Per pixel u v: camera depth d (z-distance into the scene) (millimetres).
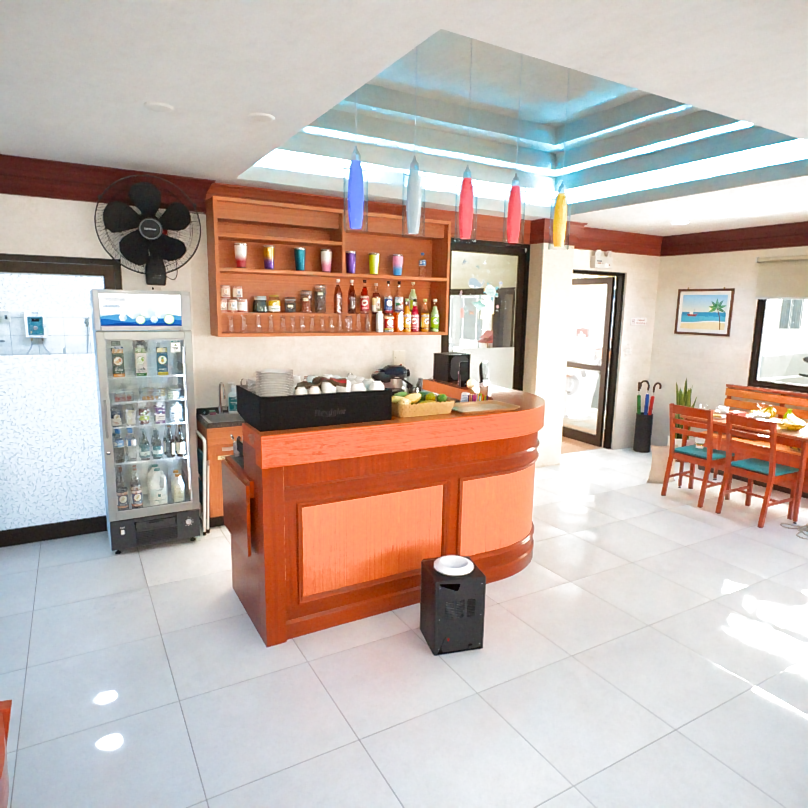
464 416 3395
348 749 2314
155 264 4097
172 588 3582
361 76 2314
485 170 5338
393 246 5351
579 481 5975
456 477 3479
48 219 3928
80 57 2186
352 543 3192
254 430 2912
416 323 5329
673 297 7119
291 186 4516
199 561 3961
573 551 4246
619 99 4405
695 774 2223
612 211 5371
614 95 4325
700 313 6821
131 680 2707
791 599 3598
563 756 2299
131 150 3527
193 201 4350
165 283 4300
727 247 6477
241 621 3226
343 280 5156
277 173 4400
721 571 3967
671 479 5984
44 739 2334
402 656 2934
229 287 4574
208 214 4421
